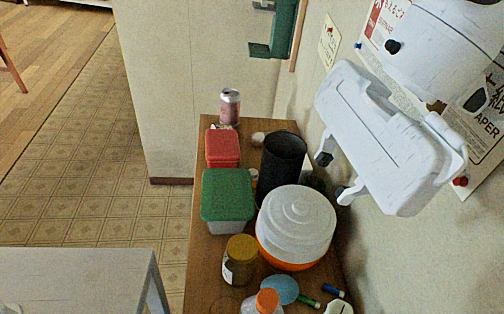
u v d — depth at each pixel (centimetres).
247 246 55.8
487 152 31.6
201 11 117.9
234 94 92.1
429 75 24.2
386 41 25.0
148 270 58.0
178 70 133.2
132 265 57.5
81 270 55.0
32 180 165.9
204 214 61.2
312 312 59.8
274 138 69.2
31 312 48.8
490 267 31.3
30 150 181.0
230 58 133.3
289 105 120.5
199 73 135.8
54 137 192.4
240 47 130.5
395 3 48.4
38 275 53.0
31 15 310.7
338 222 70.7
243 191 67.8
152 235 155.5
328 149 37.5
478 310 32.7
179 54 128.3
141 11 114.5
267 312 38.9
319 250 58.5
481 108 30.3
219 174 70.1
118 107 227.4
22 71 237.3
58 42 281.1
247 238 57.1
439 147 24.7
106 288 53.6
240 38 127.8
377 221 53.5
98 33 310.2
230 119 95.4
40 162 175.9
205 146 82.3
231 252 54.3
